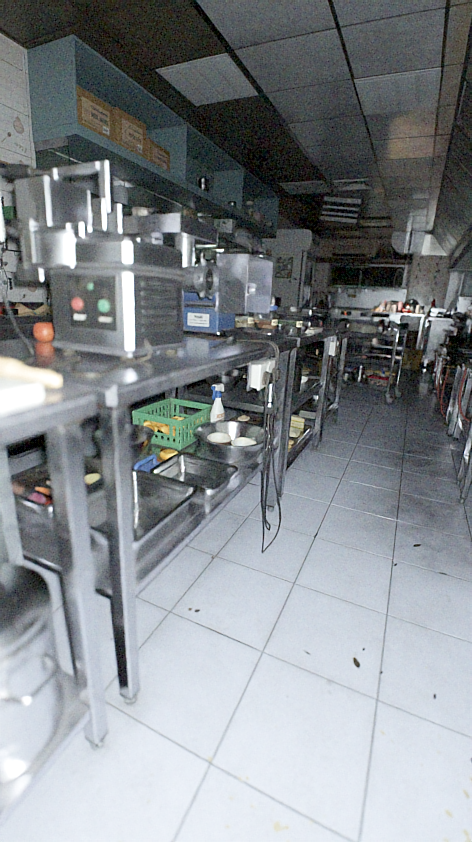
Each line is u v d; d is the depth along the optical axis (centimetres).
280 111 326.7
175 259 94.0
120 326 84.3
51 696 70.5
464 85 266.4
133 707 95.0
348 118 331.5
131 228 117.4
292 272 626.4
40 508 108.1
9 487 85.8
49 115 256.7
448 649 115.9
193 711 94.9
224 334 156.1
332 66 257.1
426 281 850.5
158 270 90.0
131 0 204.8
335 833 72.8
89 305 86.0
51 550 97.5
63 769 80.9
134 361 88.9
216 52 249.0
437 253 807.4
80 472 64.5
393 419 355.1
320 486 218.0
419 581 145.3
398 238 819.2
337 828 73.4
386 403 408.4
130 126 303.8
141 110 331.6
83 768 81.3
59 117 253.7
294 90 291.4
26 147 265.3
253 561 152.5
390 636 120.0
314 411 297.8
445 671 108.6
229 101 314.1
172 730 90.3
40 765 68.3
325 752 87.1
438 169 438.1
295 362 176.5
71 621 73.0
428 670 108.7
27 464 225.4
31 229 86.7
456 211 507.6
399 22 210.1
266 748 87.5
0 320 203.9
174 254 93.2
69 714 77.5
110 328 85.2
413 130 343.7
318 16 210.5
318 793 79.2
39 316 225.6
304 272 619.2
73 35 233.9
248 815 75.0
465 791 79.8
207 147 410.7
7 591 67.6
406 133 351.4
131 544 82.0
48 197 89.5
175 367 84.7
